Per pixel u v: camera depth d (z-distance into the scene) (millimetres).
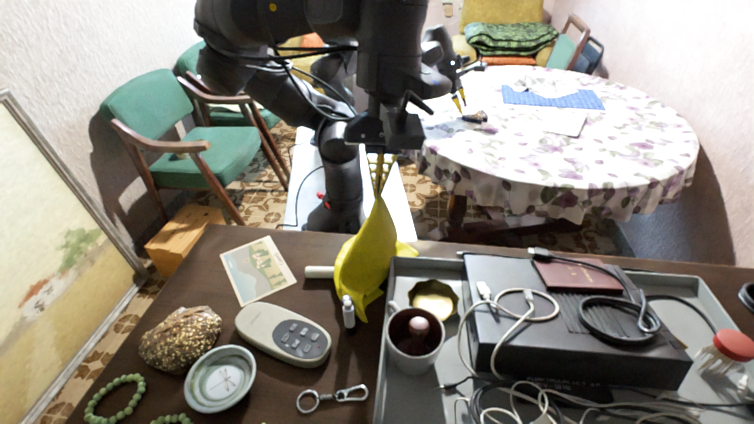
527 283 567
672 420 476
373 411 504
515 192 1228
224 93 800
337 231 1122
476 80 1923
